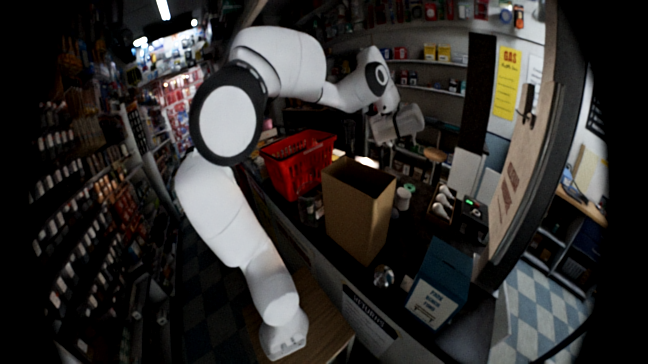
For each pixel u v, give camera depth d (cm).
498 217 29.2
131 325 56.3
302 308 62.0
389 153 266.0
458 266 27.7
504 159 120.1
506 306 30.5
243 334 106.5
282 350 45.6
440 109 175.1
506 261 26.9
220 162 16.6
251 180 146.3
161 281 113.1
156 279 103.9
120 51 105.3
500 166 127.1
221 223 22.7
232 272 155.2
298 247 96.5
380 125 52.7
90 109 44.5
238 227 25.4
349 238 54.3
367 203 41.6
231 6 84.8
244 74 15.7
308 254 86.0
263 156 83.7
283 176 78.1
